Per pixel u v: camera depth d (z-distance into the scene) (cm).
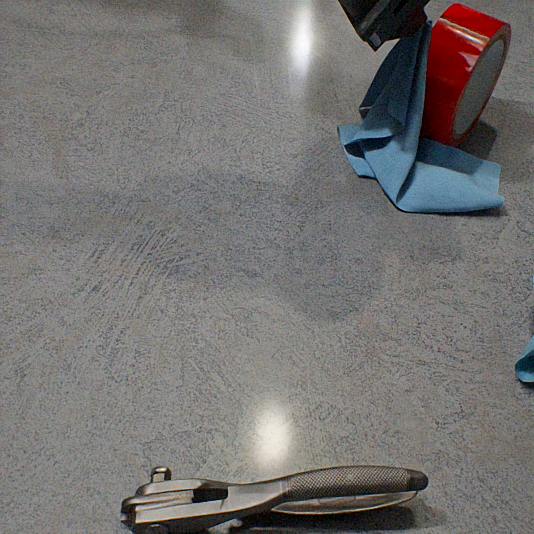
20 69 60.9
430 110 51.9
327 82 62.3
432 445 37.4
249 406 38.4
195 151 54.3
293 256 46.8
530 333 43.1
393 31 45.2
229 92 60.4
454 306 44.3
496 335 42.9
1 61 61.5
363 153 54.9
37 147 53.6
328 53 65.8
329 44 67.0
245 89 60.9
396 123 50.7
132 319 42.3
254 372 40.0
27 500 34.3
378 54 66.1
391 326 42.9
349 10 42.7
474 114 56.7
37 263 45.2
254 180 52.2
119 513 34.0
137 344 41.0
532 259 47.7
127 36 66.0
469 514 34.9
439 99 50.8
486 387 40.1
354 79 62.8
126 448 36.4
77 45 64.3
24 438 36.6
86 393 38.6
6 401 38.1
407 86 49.0
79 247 46.4
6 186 50.3
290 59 64.7
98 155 53.3
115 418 37.6
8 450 36.1
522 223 50.2
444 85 50.1
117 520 33.8
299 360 40.8
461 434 37.9
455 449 37.3
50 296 43.3
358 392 39.4
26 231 47.2
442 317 43.6
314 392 39.3
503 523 34.7
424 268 46.6
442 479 36.0
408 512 34.7
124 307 43.0
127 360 40.2
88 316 42.4
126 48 64.5
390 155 50.6
